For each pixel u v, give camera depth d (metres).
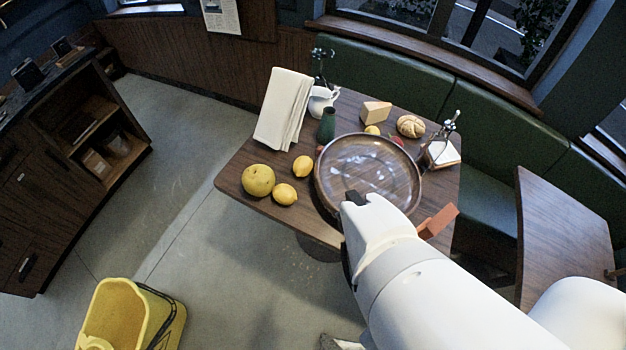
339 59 0.999
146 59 1.970
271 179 0.559
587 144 0.589
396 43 0.875
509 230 0.807
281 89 0.609
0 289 0.596
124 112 1.237
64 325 0.859
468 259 1.156
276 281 1.145
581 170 0.631
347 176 0.577
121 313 0.810
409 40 0.910
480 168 0.987
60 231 0.997
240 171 0.642
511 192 0.921
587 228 0.494
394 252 0.137
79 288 1.015
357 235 0.177
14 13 0.948
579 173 0.645
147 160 1.592
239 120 1.815
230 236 1.282
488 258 1.022
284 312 1.054
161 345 0.758
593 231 0.483
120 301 0.812
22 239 0.745
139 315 0.933
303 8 0.957
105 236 1.233
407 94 0.952
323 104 0.700
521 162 0.823
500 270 1.106
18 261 0.722
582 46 0.407
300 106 0.606
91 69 0.966
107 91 1.102
